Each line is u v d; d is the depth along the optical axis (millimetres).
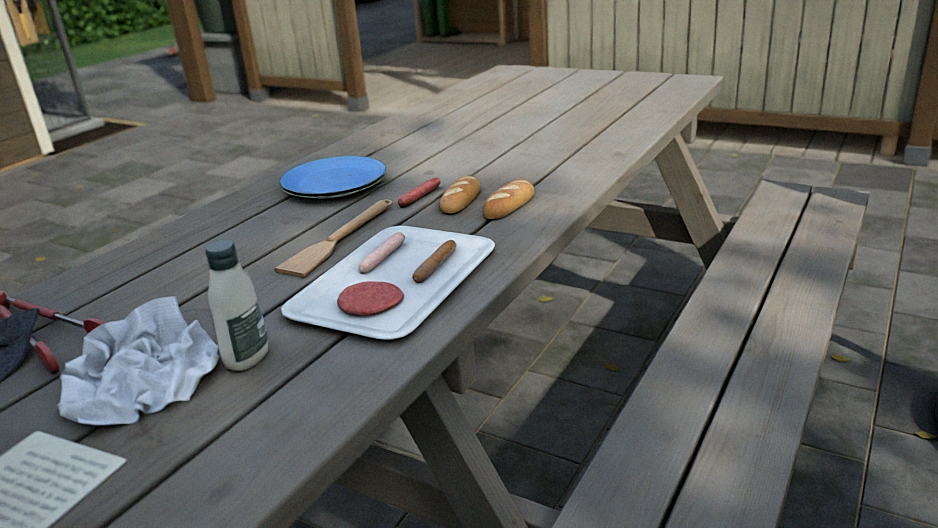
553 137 1763
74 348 1066
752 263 1764
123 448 861
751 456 1195
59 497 793
